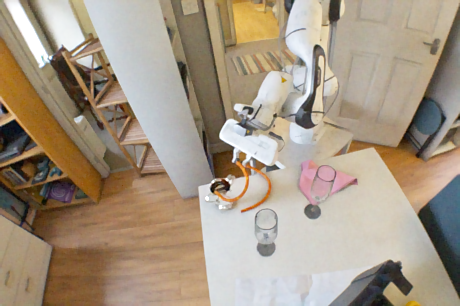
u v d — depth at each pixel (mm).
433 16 845
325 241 610
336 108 1628
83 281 1239
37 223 1602
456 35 932
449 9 767
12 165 1249
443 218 571
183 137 1185
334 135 1104
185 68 1173
